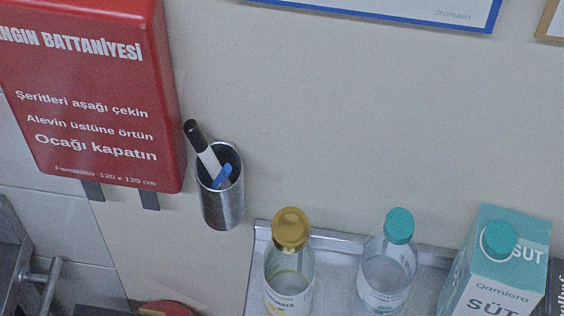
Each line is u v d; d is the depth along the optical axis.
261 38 0.683
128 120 0.735
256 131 0.804
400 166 0.815
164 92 0.702
